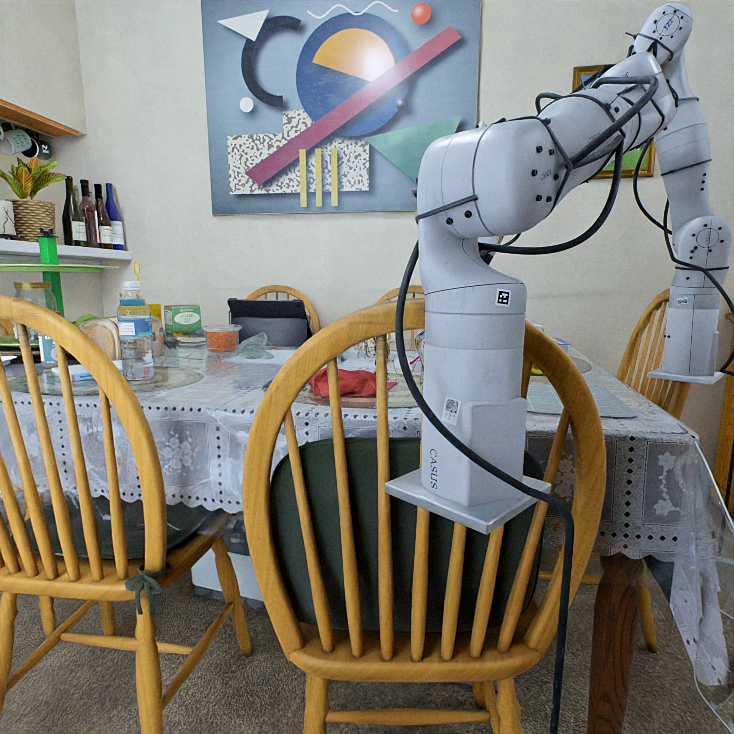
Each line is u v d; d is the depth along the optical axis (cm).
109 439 76.6
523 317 43.5
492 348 42.0
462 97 206.8
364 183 219.2
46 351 118.1
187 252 241.4
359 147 216.8
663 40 95.8
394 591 68.6
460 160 40.0
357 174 219.0
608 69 69.3
